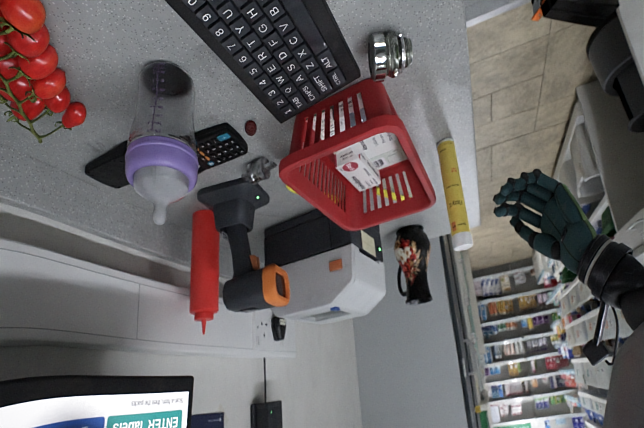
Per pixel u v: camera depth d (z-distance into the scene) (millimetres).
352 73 460
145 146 382
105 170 566
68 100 429
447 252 1904
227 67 442
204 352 787
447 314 1679
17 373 501
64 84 410
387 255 1854
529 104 2385
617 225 2022
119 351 648
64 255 540
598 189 2460
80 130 505
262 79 431
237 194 671
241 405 939
